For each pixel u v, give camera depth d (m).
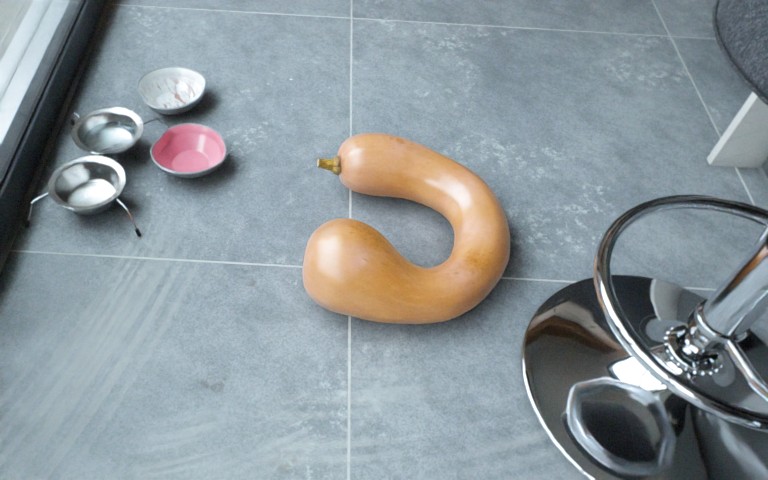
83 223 1.214
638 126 1.440
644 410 0.968
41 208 1.233
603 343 1.042
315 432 0.985
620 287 1.141
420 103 1.460
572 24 1.673
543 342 1.070
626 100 1.494
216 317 1.101
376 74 1.518
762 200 1.316
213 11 1.648
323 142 1.371
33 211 1.227
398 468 0.956
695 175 1.353
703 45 1.638
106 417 0.987
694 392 0.768
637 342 0.805
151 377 1.030
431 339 1.091
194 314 1.103
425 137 1.393
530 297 1.150
